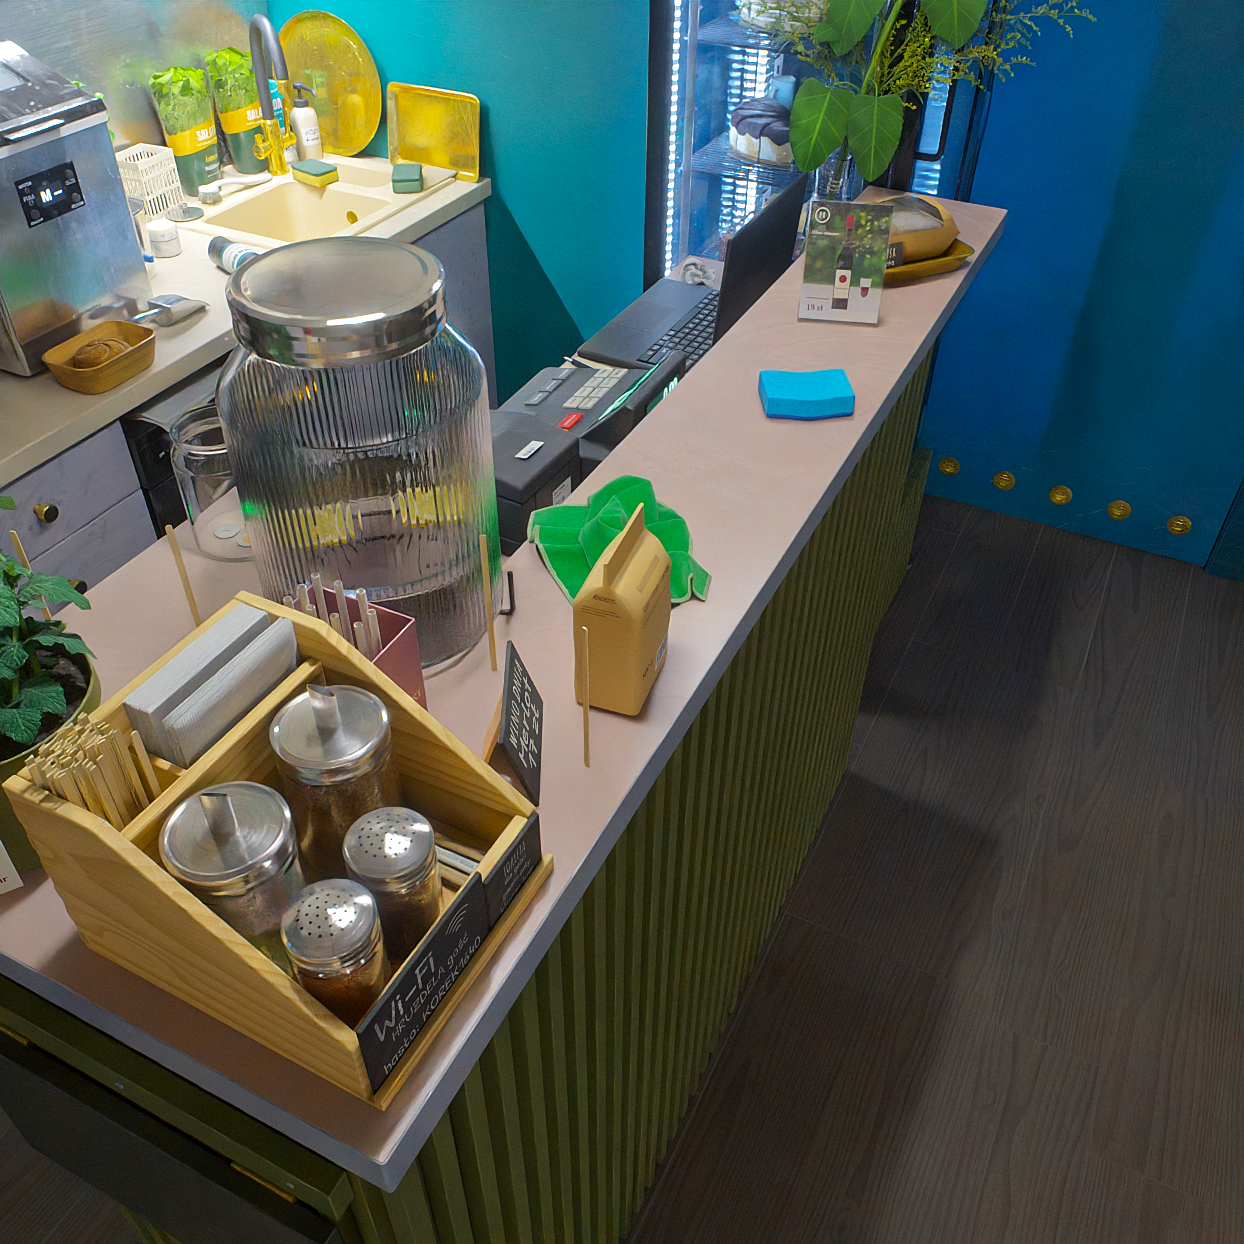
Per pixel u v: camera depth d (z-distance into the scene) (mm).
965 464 3143
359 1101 657
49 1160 1782
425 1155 850
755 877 1799
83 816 613
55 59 2196
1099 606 2884
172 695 682
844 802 2373
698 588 1019
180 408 1997
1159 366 2751
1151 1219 1735
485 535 852
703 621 994
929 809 2361
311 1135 656
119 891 640
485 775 747
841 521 1531
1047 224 2676
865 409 1283
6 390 1846
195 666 700
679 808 1226
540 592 1022
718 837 1433
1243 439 2762
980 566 3007
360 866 657
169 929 639
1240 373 2675
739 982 1999
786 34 1694
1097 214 2613
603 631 850
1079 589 2937
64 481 1824
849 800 2377
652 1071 1522
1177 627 2824
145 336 1913
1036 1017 1997
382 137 2707
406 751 771
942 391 3046
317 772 685
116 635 969
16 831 744
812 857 2262
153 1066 876
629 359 1719
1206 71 2355
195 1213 949
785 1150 1812
